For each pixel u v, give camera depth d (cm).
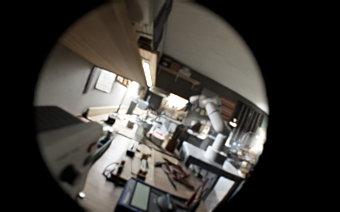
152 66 80.5
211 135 285.6
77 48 27.0
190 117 311.4
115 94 91.1
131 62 21.7
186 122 312.8
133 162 34.3
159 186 29.5
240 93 293.3
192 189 33.5
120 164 30.0
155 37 125.8
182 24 156.1
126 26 10.8
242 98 301.8
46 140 7.3
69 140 9.4
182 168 46.6
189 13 128.3
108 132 37.3
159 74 305.8
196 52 214.7
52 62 27.2
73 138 9.9
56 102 35.5
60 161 8.7
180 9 127.7
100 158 30.7
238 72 205.4
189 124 312.9
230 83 269.8
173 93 308.3
